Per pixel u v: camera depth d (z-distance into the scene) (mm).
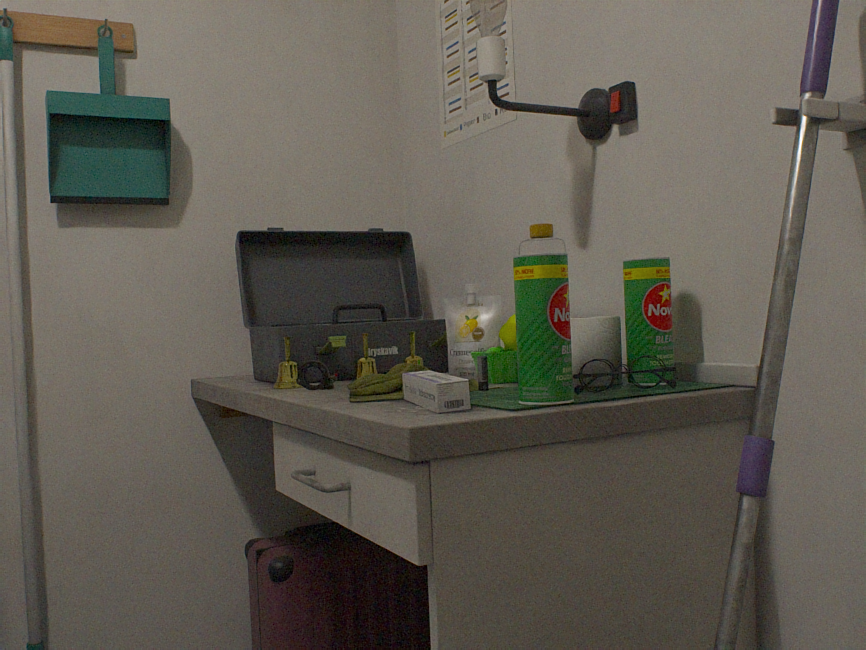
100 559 1735
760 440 879
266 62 1909
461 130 1806
